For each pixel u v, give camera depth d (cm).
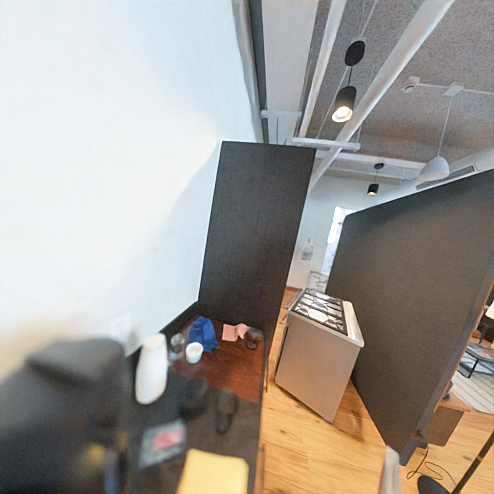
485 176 79.9
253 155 83.7
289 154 80.0
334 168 308.2
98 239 34.9
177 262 69.2
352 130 122.8
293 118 138.9
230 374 59.0
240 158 85.3
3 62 16.8
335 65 138.2
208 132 71.1
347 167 318.7
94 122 29.0
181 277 75.2
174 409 43.7
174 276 69.1
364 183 360.7
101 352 19.9
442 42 102.5
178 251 68.3
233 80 83.3
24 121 20.3
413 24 57.0
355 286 190.6
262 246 88.0
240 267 91.9
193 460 33.3
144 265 50.5
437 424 96.1
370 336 146.8
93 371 17.1
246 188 86.4
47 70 21.0
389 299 134.0
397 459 45.9
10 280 22.4
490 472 90.0
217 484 30.4
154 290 57.8
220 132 82.7
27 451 13.7
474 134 171.1
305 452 94.6
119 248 40.6
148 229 49.1
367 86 150.9
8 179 20.2
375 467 90.6
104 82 28.7
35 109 21.0
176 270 69.7
